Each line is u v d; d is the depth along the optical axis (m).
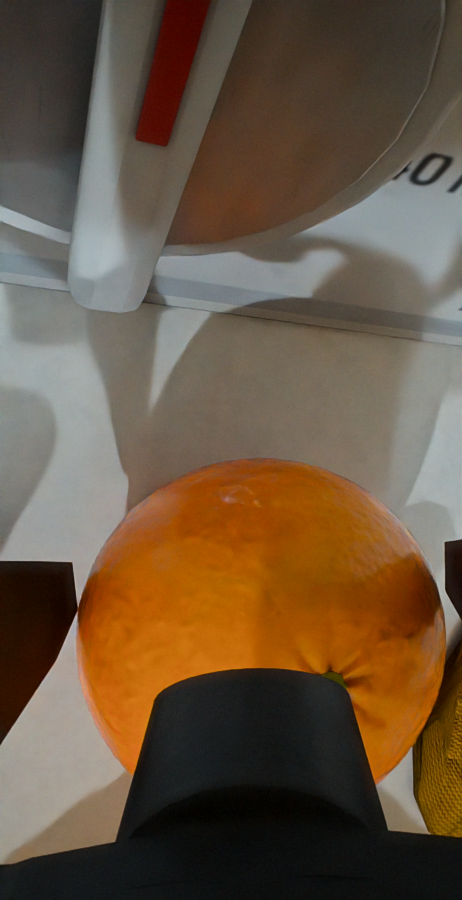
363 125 0.067
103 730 0.108
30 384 0.140
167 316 0.148
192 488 0.112
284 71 0.061
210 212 0.080
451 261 0.130
